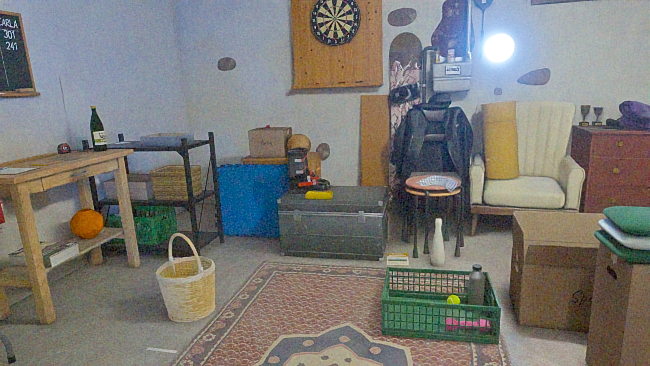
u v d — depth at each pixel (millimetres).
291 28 3987
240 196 3540
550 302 2053
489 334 2034
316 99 4093
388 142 3964
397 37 3760
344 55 3870
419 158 3712
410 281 2625
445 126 3508
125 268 3028
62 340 2176
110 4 3348
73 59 3004
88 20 3132
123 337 2178
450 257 2965
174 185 3042
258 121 4283
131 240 2982
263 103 4226
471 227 3322
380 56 3798
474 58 3686
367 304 2378
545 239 2302
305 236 3042
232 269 2931
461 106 3804
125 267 3046
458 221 2920
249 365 1904
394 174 3947
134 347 2088
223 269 2937
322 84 3895
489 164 3394
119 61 3454
